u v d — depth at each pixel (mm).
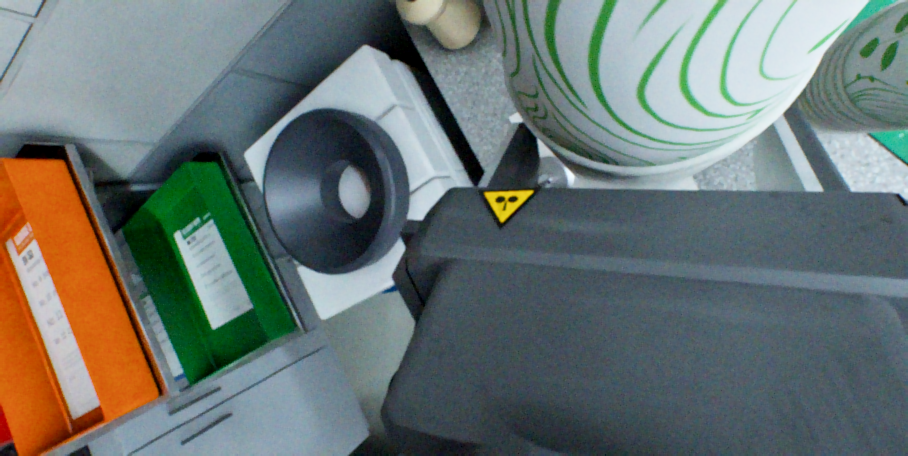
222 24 522
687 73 59
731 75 61
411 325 1766
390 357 1833
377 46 730
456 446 71
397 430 76
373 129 576
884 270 68
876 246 72
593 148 107
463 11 538
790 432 58
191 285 837
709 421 61
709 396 64
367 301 1852
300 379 1695
